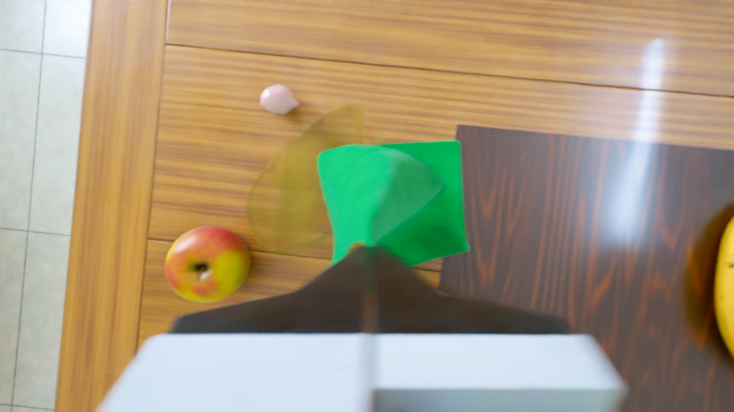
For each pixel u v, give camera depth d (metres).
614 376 0.333
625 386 0.333
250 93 0.340
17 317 1.133
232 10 0.339
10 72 1.118
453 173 0.333
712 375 0.331
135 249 0.347
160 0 0.341
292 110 0.339
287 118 0.339
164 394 0.059
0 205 1.127
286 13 0.337
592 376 0.063
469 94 0.333
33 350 1.134
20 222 1.126
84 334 0.350
